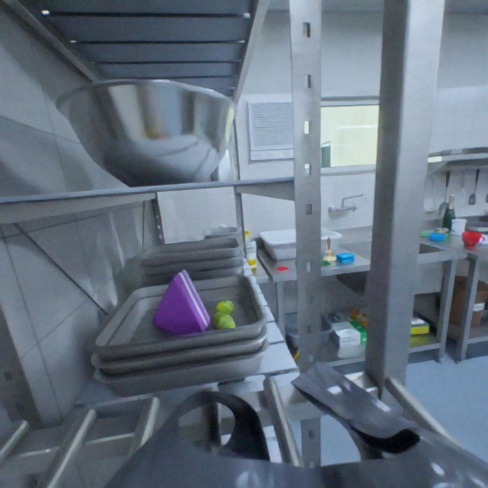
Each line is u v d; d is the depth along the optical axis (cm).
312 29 25.3
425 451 13.7
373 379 25.9
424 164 19.8
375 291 24.0
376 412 21.1
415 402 21.5
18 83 38.9
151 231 108.5
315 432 38.3
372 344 25.4
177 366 40.8
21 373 29.3
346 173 192.0
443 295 161.1
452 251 152.5
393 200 20.3
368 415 20.7
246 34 51.9
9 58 37.6
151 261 67.0
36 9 40.3
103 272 60.4
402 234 21.0
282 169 185.5
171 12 44.4
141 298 61.4
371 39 173.2
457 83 189.2
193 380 43.0
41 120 43.5
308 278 31.9
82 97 32.0
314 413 24.5
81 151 56.1
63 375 42.2
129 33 49.3
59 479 18.1
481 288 168.9
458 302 174.1
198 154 39.2
